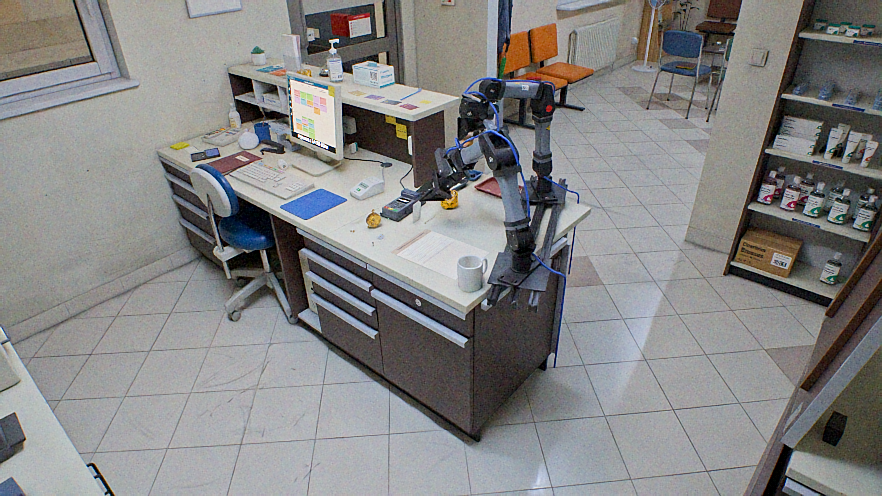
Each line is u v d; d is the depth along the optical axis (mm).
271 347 2587
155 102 2798
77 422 2201
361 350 2304
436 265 1847
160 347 2599
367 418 2206
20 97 2423
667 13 7499
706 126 5125
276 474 1984
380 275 1898
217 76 3014
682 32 5054
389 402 2279
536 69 5612
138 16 2592
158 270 3119
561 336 2608
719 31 7375
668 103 5768
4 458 1178
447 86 4107
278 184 2401
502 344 1954
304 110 2515
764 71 2662
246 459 2042
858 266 1316
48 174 2518
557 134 5001
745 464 1963
